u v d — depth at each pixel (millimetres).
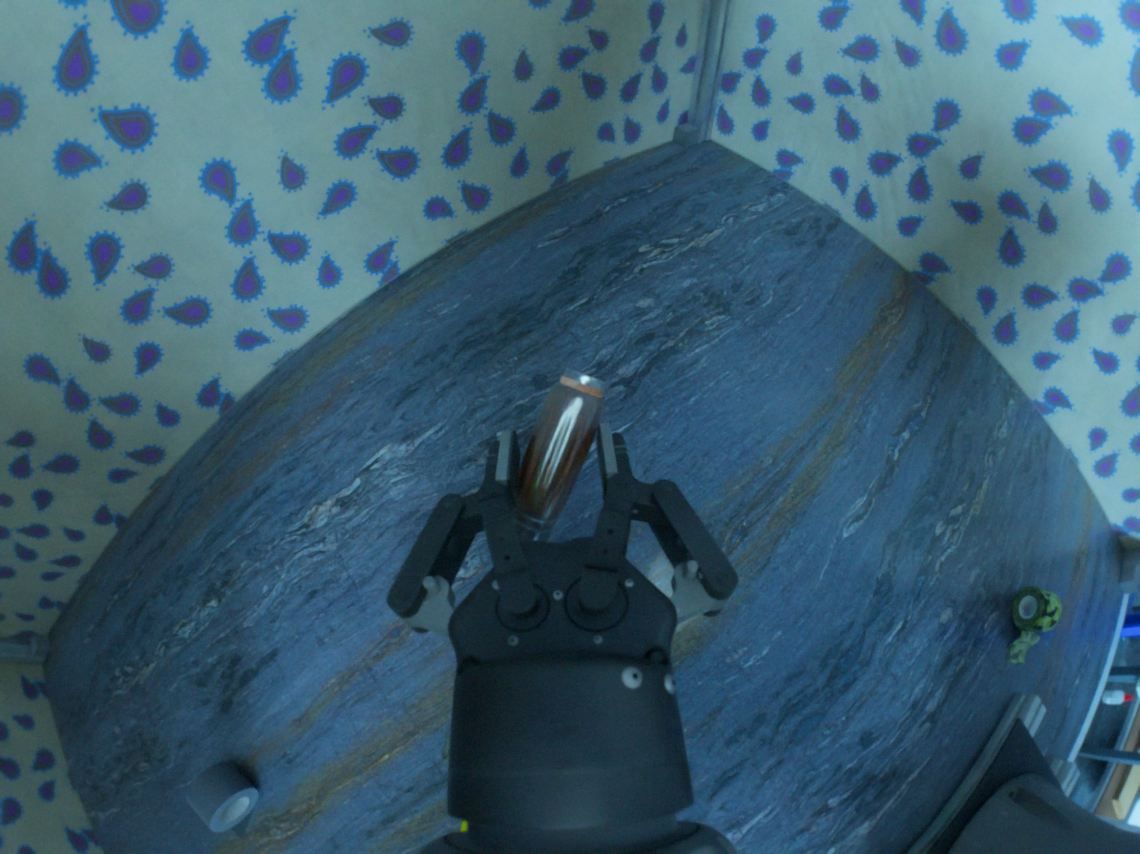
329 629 343
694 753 290
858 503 379
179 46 132
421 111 363
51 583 274
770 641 330
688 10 420
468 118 410
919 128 350
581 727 80
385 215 445
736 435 417
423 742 299
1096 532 315
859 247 544
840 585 346
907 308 490
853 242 548
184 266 287
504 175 521
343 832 245
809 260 526
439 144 415
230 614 343
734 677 319
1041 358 370
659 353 461
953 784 226
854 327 474
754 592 351
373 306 514
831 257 531
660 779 74
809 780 265
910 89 318
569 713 82
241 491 407
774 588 351
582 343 470
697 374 449
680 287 503
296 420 445
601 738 78
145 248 236
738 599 349
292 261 395
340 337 495
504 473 180
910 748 260
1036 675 256
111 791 187
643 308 489
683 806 72
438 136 405
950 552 345
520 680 90
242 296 371
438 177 454
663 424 425
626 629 123
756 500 388
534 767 72
